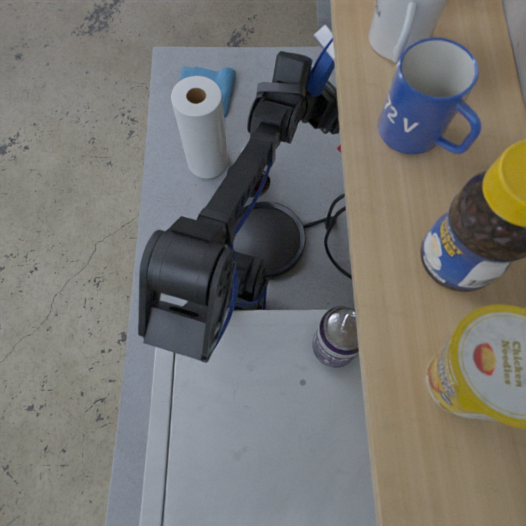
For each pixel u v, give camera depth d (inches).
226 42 99.00
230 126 47.64
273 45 98.79
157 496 25.75
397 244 20.86
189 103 37.61
